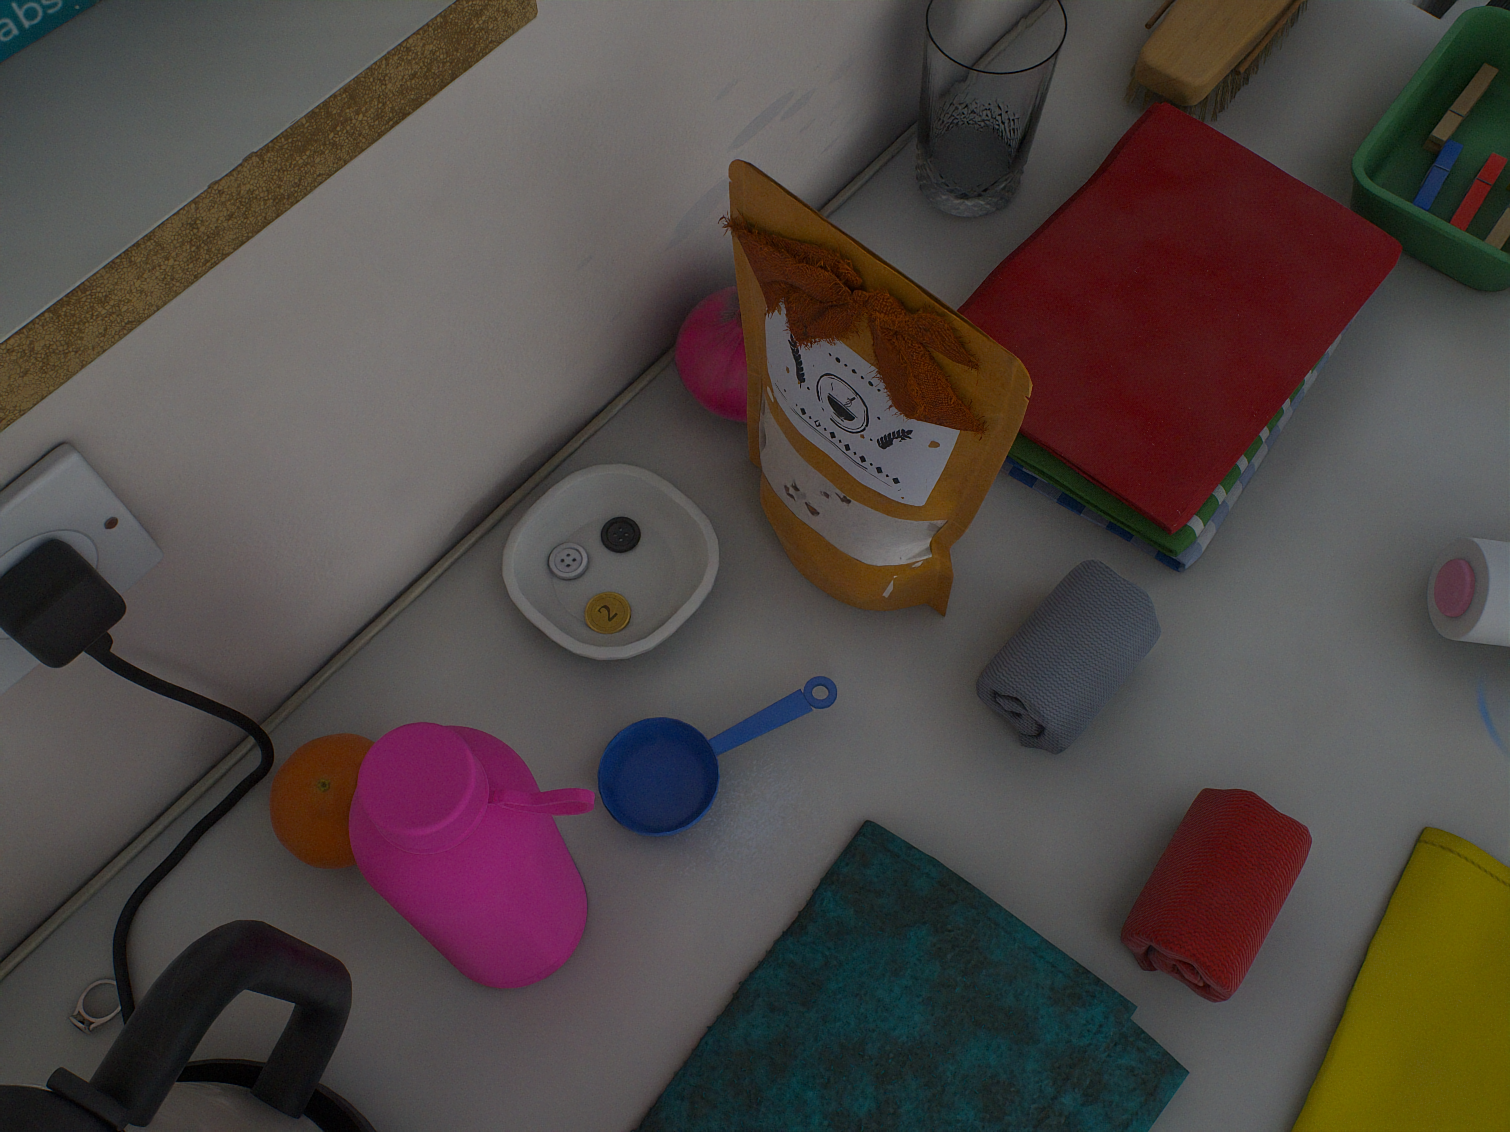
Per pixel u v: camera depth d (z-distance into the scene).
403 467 0.694
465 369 0.683
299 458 0.625
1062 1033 0.652
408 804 0.495
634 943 0.693
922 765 0.730
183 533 0.595
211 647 0.662
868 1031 0.655
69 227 0.251
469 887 0.523
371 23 0.271
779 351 0.660
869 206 0.882
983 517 0.791
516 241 0.650
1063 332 0.783
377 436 0.660
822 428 0.667
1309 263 0.805
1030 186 0.889
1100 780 0.727
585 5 0.585
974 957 0.666
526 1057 0.671
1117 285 0.796
